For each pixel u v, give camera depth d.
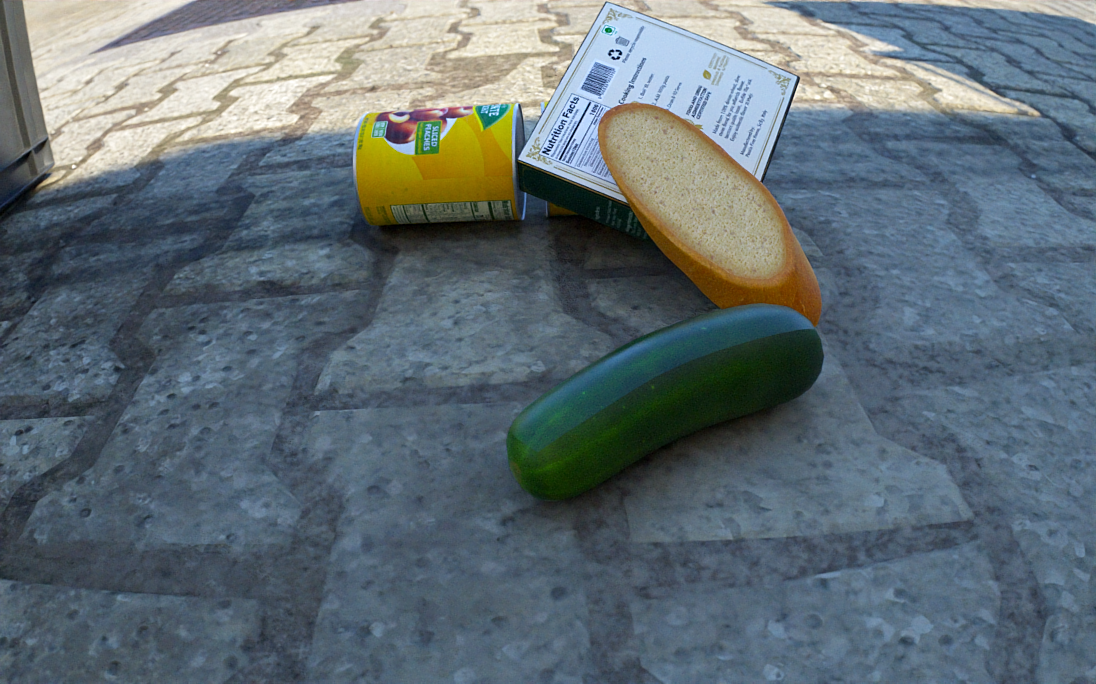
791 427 0.342
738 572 0.279
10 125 0.646
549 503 0.311
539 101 0.766
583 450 0.287
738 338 0.318
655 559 0.288
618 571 0.284
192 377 0.396
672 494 0.314
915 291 0.432
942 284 0.438
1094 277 0.442
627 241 0.496
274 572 0.286
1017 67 0.967
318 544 0.299
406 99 0.800
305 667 0.249
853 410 0.349
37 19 3.151
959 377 0.368
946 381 0.366
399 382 0.386
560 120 0.441
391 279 0.472
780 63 0.890
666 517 0.304
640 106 0.421
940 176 0.588
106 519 0.306
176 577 0.282
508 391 0.379
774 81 0.448
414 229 0.527
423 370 0.391
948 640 0.238
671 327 0.327
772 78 0.449
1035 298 0.425
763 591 0.268
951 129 0.690
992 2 1.564
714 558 0.286
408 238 0.516
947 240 0.487
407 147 0.475
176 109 0.886
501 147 0.471
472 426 0.353
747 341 0.317
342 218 0.553
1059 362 0.370
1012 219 0.515
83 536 0.297
